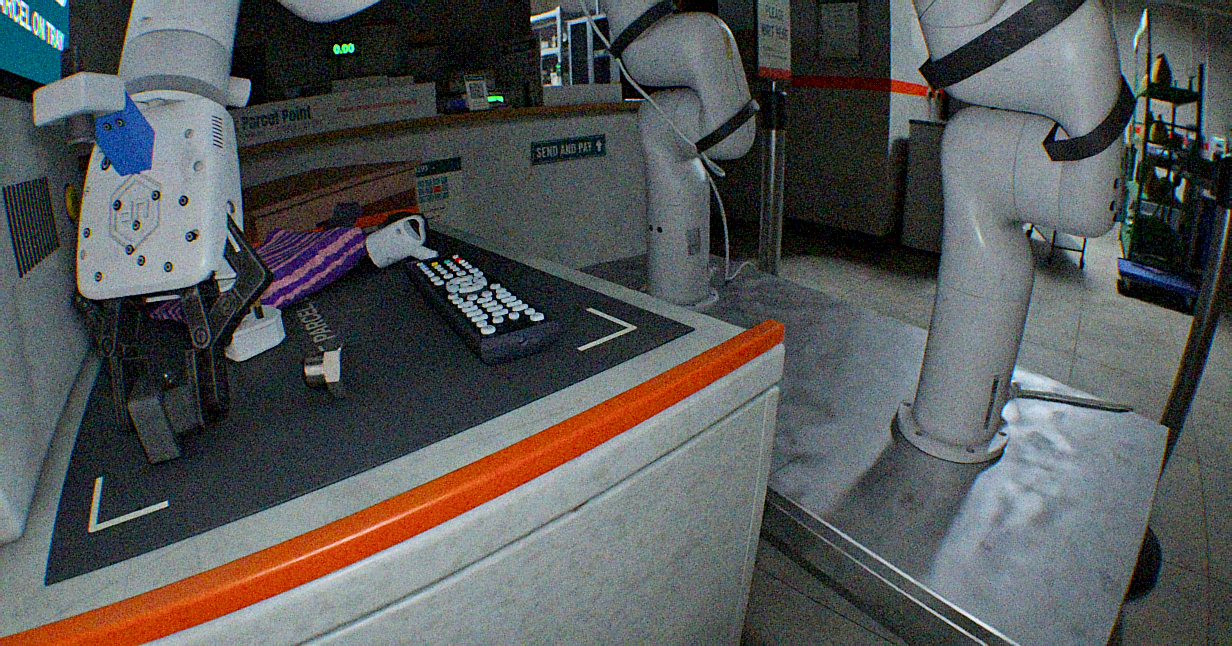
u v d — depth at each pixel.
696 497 0.316
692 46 0.606
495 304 0.357
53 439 0.212
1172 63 3.630
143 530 0.165
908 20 3.006
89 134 0.156
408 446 0.243
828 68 3.228
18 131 0.210
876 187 3.212
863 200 3.306
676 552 0.318
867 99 3.090
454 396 0.288
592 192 2.605
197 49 0.220
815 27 3.193
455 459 0.238
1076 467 0.392
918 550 0.346
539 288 0.447
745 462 0.347
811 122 3.440
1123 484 0.352
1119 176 0.288
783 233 3.804
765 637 0.920
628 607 0.299
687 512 0.314
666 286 0.804
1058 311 2.294
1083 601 0.257
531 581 0.237
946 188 0.415
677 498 0.302
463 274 0.419
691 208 0.763
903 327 0.722
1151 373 1.607
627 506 0.272
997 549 0.328
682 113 0.699
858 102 3.143
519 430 0.261
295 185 1.284
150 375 0.219
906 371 0.605
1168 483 1.028
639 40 0.650
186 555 0.161
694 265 0.793
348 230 0.497
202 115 0.220
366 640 0.180
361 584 0.175
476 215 2.219
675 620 0.345
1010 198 0.363
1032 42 0.265
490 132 2.167
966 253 0.406
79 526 0.154
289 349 0.344
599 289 0.446
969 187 0.392
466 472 0.208
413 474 0.227
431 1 3.886
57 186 0.298
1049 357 1.860
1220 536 0.765
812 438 0.498
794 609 0.978
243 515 0.187
